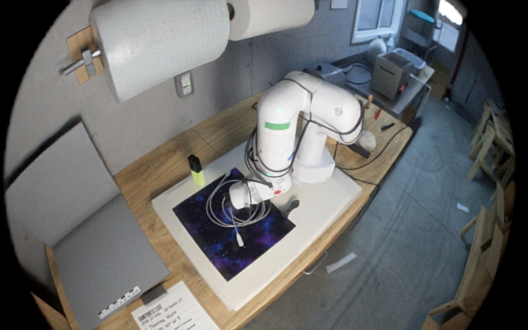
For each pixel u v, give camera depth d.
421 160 2.163
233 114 1.110
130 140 0.850
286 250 0.672
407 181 1.975
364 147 0.943
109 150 0.794
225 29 0.490
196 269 0.638
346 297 1.355
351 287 1.397
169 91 0.854
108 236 0.690
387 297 1.321
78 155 0.583
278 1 0.569
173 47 0.434
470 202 1.797
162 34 0.393
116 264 0.630
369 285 1.395
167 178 0.865
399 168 2.077
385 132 1.070
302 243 0.685
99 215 0.739
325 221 0.731
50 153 0.486
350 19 1.352
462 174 2.056
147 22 0.357
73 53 0.447
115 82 0.388
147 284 0.604
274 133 0.448
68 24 0.375
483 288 0.695
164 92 0.840
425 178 2.003
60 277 0.552
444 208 1.769
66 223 0.648
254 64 1.082
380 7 1.561
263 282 0.610
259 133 0.476
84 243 0.659
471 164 2.178
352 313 1.277
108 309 0.527
